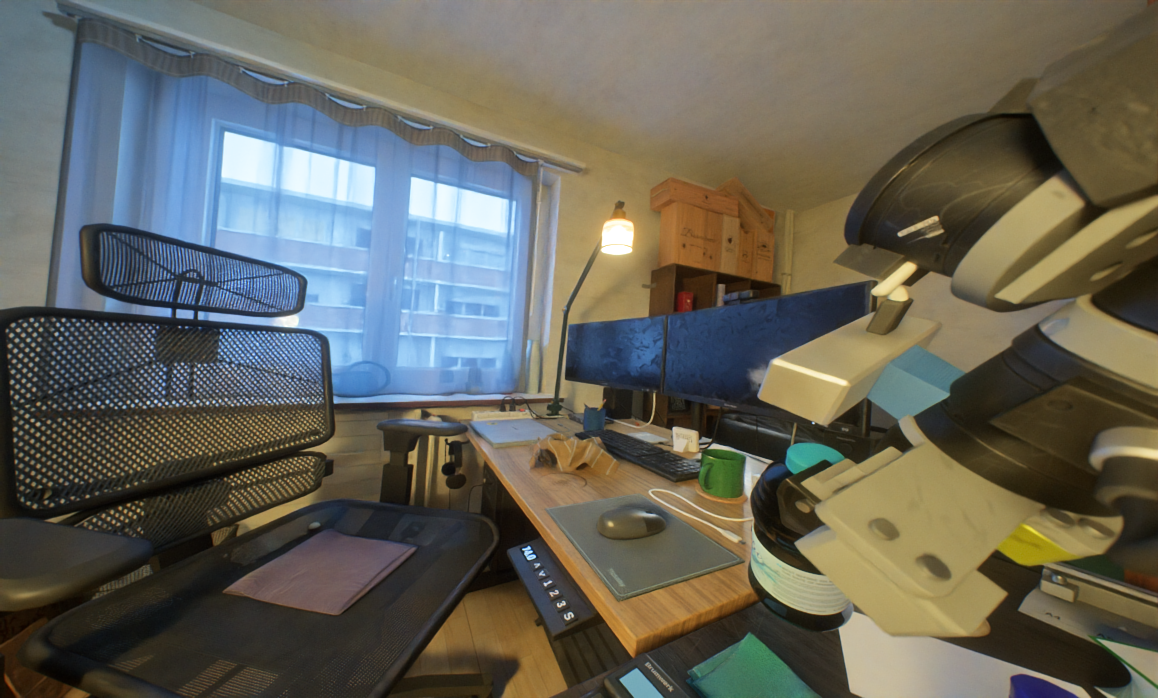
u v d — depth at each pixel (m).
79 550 0.320
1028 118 0.097
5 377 0.446
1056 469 0.088
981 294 0.097
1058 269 0.081
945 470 0.103
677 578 0.401
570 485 0.680
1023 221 0.081
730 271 1.884
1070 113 0.072
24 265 0.926
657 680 0.261
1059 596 0.376
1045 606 0.367
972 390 0.104
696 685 0.267
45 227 0.941
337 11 1.075
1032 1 0.970
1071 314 0.086
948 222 0.099
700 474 0.630
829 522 0.089
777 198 2.188
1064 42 1.086
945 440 0.108
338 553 0.652
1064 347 0.084
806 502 0.135
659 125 1.544
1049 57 1.140
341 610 0.512
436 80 1.335
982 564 0.457
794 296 0.643
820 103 1.378
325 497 1.174
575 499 0.615
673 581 0.395
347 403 1.144
